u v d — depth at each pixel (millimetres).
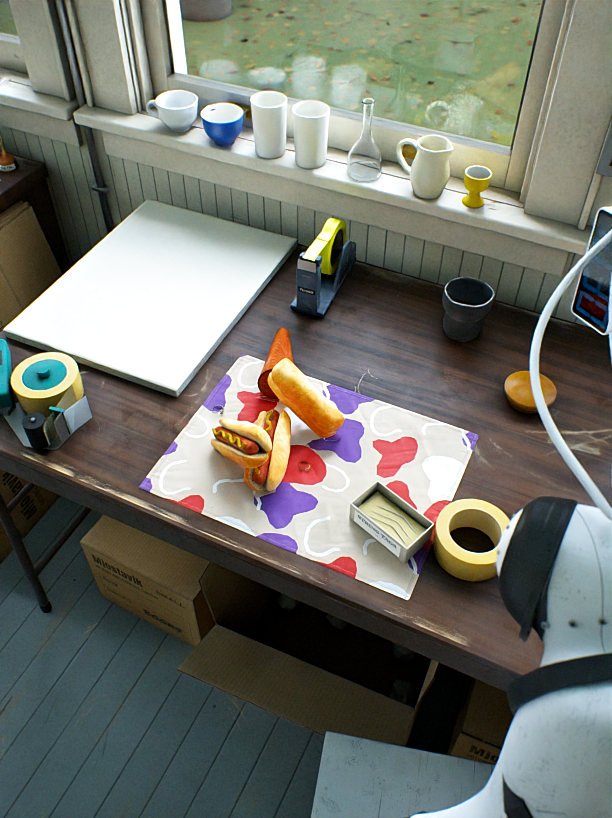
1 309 1766
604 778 517
